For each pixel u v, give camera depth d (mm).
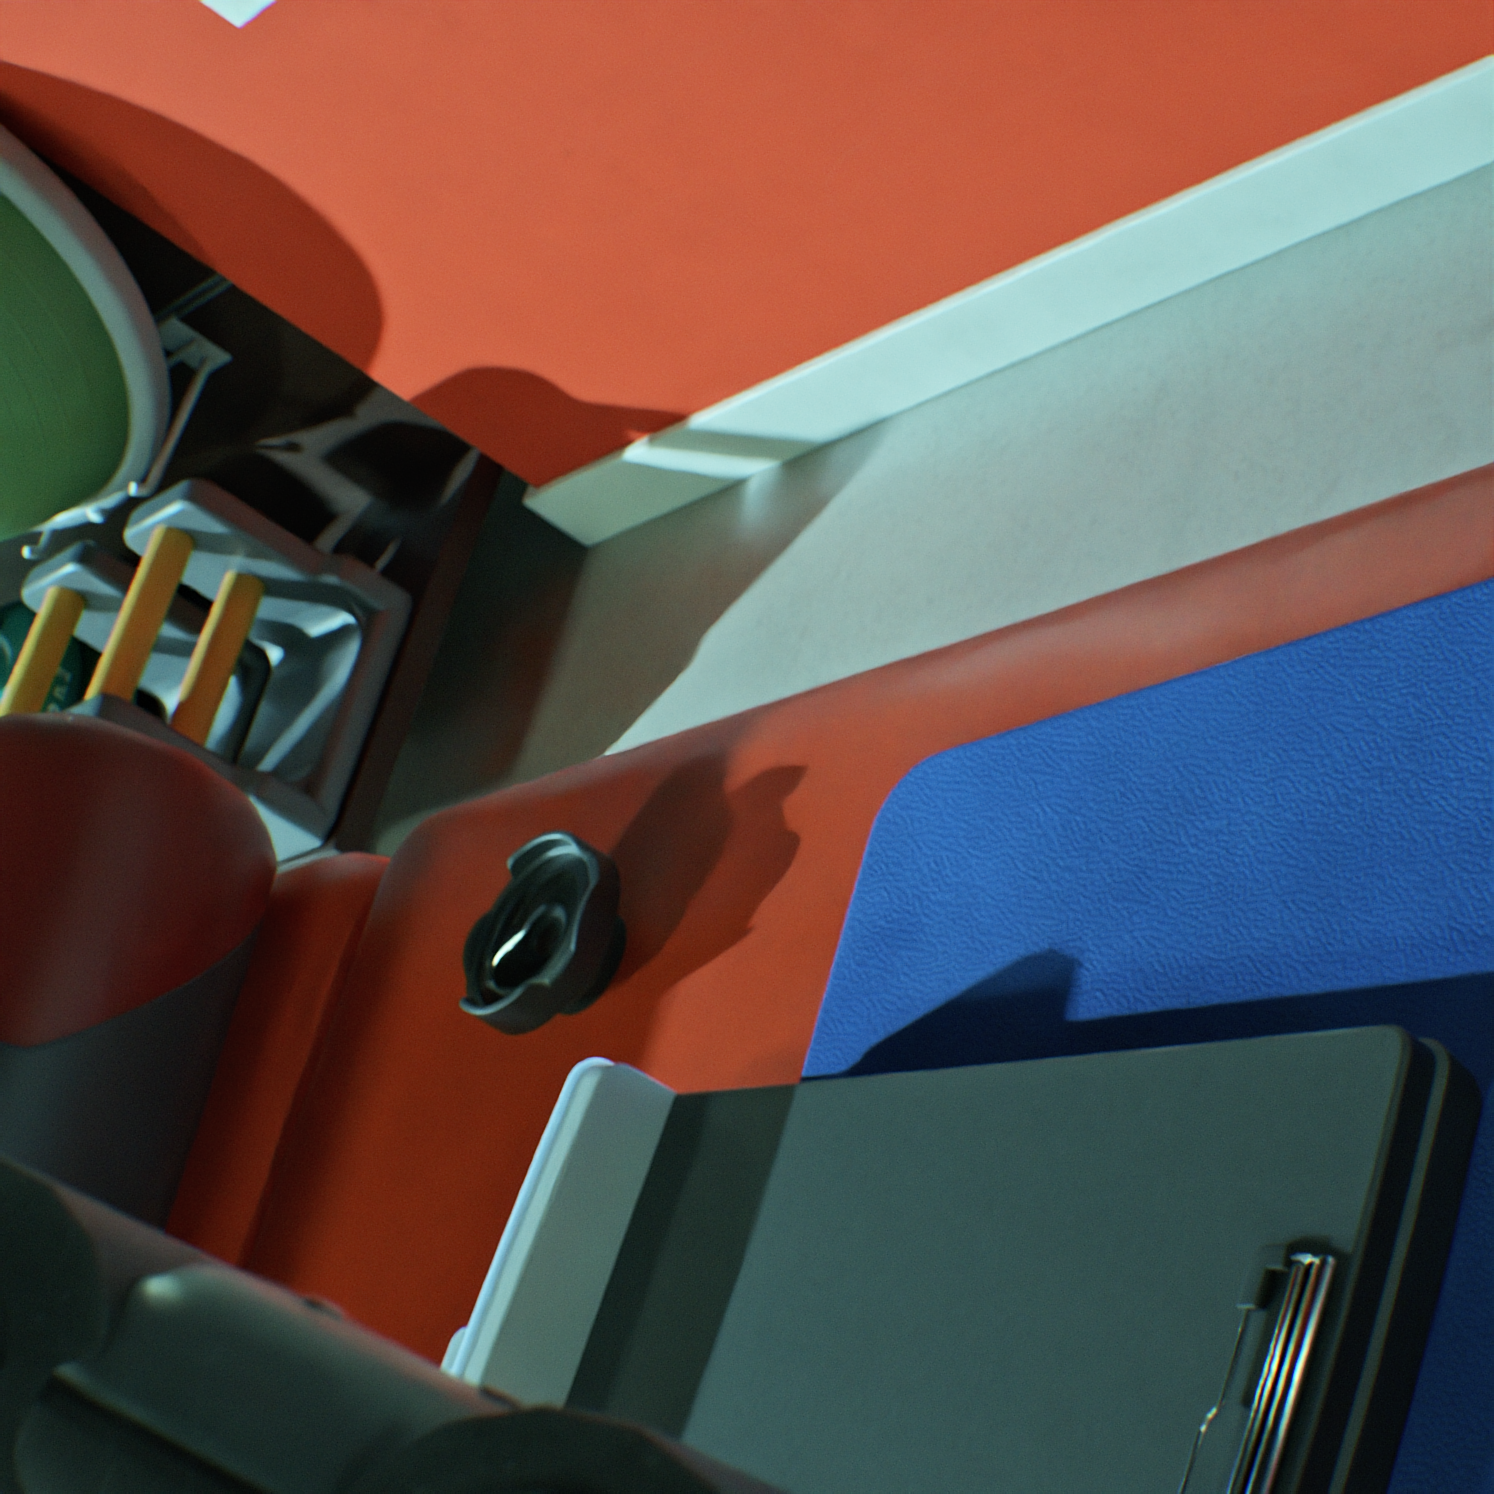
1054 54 2091
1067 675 1046
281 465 2868
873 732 1119
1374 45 1998
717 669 2499
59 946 1304
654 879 1183
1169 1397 782
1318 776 914
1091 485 2224
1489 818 850
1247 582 1001
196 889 1347
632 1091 1015
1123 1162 841
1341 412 2041
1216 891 924
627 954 1170
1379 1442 751
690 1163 998
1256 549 1017
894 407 2478
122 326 2519
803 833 1120
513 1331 976
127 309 2512
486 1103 1194
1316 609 963
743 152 2270
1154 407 2212
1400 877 866
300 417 2788
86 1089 1288
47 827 1327
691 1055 1102
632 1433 127
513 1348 975
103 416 2583
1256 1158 803
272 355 2711
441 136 2343
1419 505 961
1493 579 897
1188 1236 807
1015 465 2314
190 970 1339
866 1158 929
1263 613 984
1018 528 2268
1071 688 1041
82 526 3066
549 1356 983
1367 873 877
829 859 1099
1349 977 861
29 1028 1285
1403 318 2039
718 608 2548
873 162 2242
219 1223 1343
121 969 1312
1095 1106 862
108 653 2563
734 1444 907
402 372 2638
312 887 1424
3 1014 1285
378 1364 140
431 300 2535
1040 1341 830
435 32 2237
